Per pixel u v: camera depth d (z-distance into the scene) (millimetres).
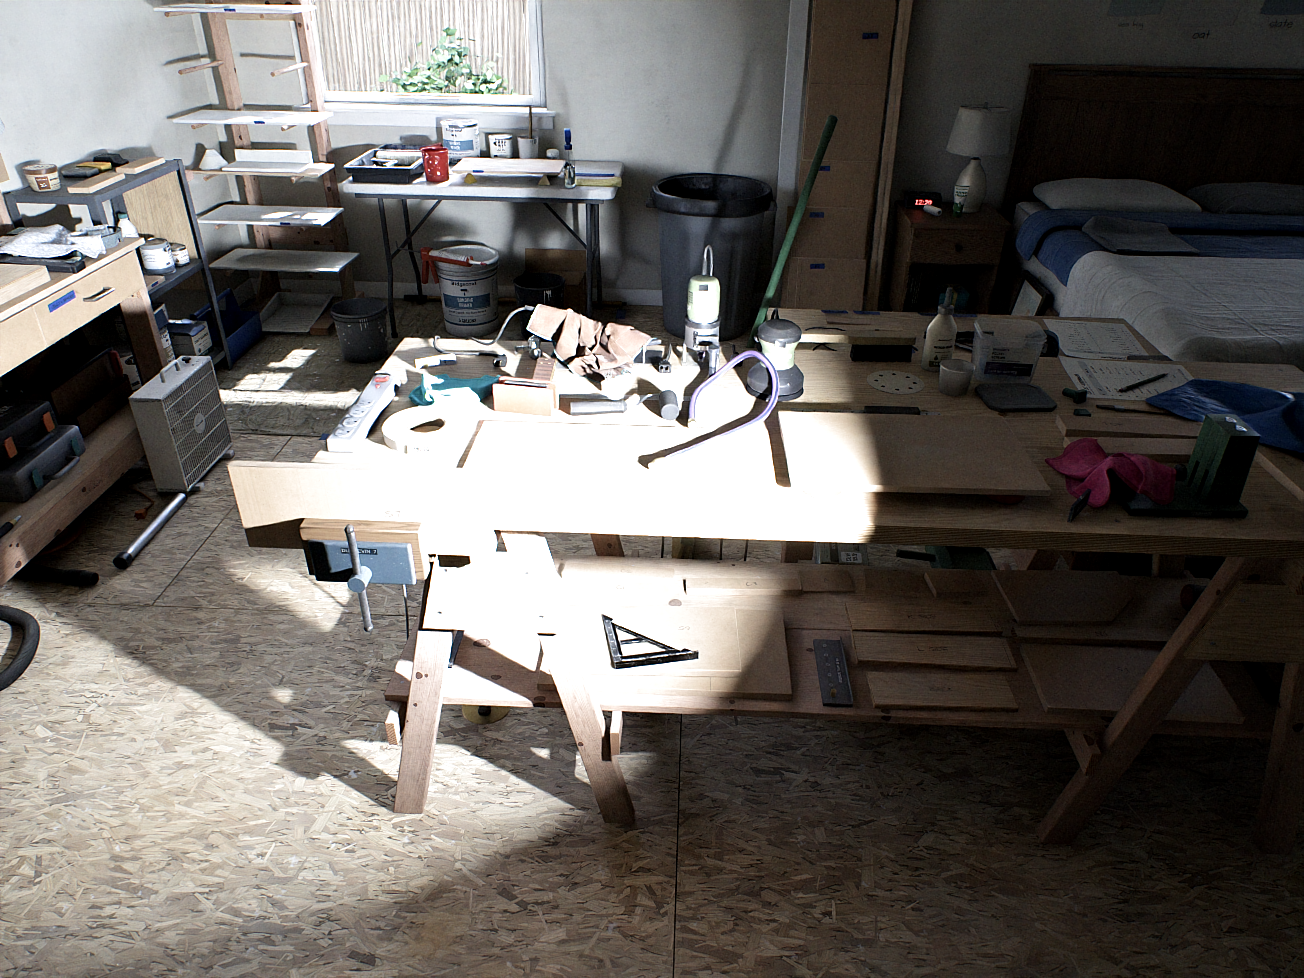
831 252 4470
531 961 1762
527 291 4290
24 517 2639
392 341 4431
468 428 1767
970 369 1965
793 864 1956
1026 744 2259
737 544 2989
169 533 2997
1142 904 1886
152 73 4015
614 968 1753
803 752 2226
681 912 1855
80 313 2795
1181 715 1886
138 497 3184
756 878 1925
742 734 2274
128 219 3801
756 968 1757
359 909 1851
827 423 1757
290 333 4487
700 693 1929
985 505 1580
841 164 4334
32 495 2730
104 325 3747
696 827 2034
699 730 2283
